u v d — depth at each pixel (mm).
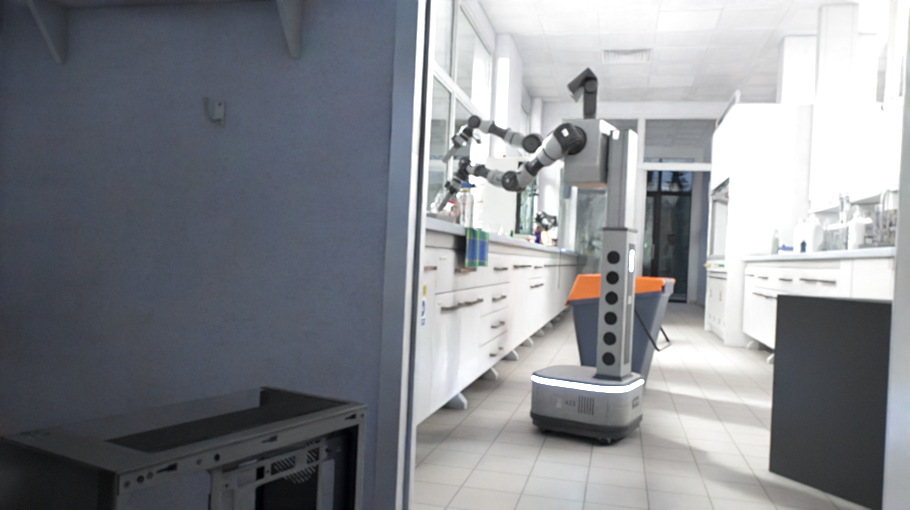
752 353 6353
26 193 1661
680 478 2499
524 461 2620
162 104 1577
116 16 1607
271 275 1511
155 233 1579
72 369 1627
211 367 1543
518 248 4697
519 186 3128
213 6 1549
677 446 2942
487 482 2355
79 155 1627
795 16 6855
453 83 6030
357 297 1465
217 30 1546
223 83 1542
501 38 7760
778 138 6722
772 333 5449
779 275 5303
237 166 1532
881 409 2239
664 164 10619
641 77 9344
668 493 2328
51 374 1640
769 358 5715
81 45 1628
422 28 1466
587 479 2438
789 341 2571
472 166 3302
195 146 1557
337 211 1477
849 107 6454
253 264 1522
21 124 1665
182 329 1561
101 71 1615
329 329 1479
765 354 6323
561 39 7900
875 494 2246
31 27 1661
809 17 6864
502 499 2195
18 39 1669
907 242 1175
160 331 1574
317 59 1490
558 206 10993
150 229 1582
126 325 1594
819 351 2455
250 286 1523
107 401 1604
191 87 1560
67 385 1630
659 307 4030
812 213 6576
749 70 8783
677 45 7923
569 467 2570
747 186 6784
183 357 1560
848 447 2339
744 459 2789
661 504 2217
